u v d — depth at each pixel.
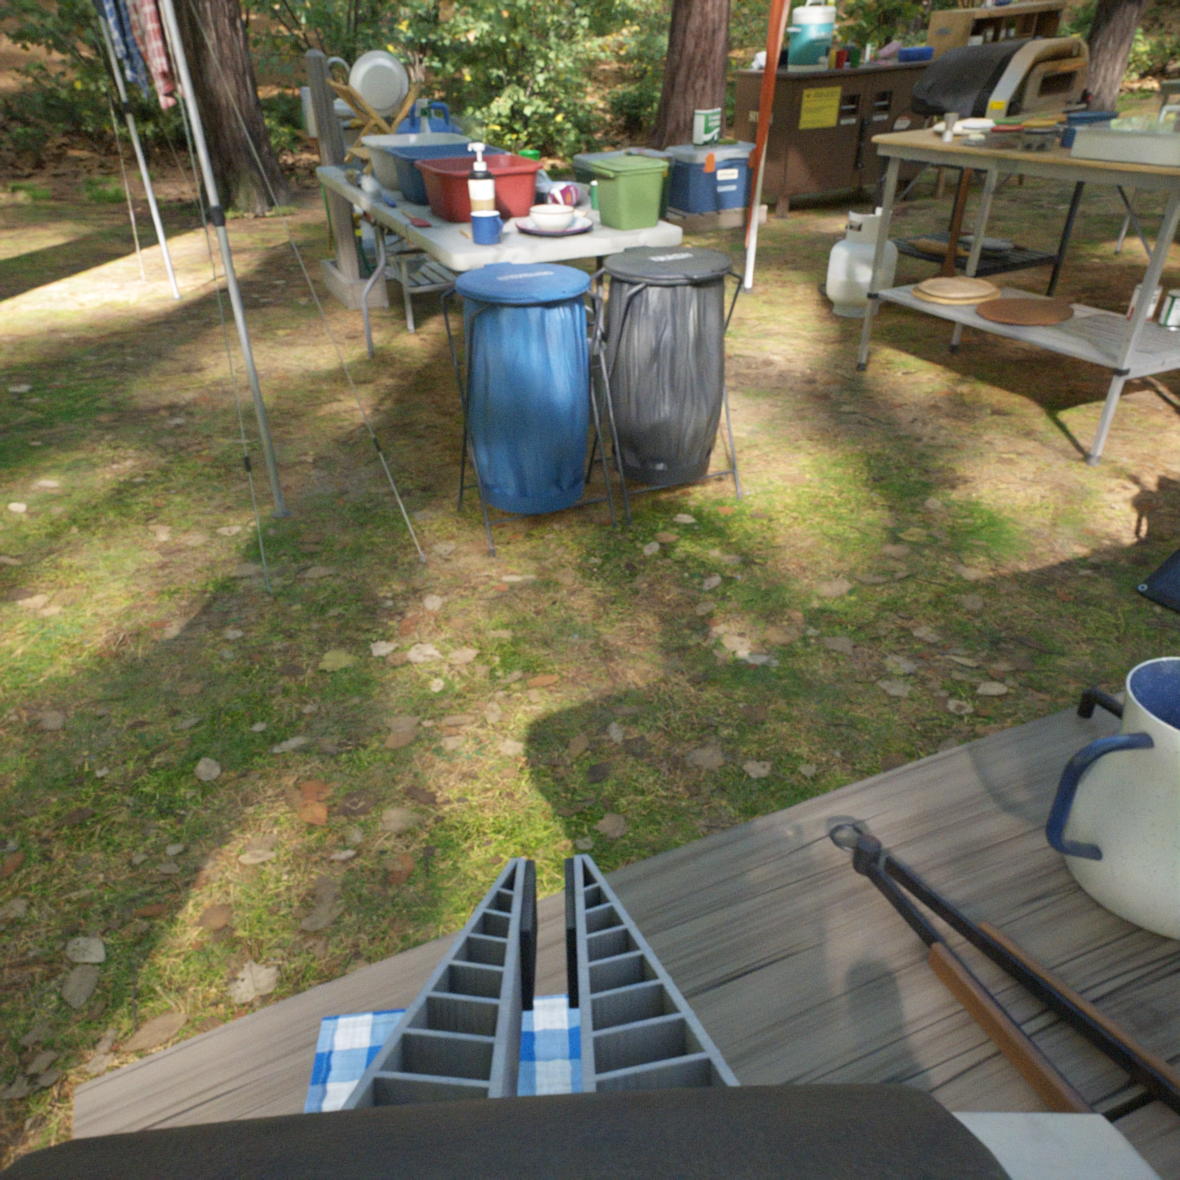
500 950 0.163
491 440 2.715
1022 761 0.830
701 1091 0.055
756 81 6.951
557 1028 0.617
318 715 2.164
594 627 2.455
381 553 2.812
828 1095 0.053
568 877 0.191
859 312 4.843
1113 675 2.262
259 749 2.068
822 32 6.515
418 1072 0.136
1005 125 3.358
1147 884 0.664
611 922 0.176
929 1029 0.619
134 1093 0.594
